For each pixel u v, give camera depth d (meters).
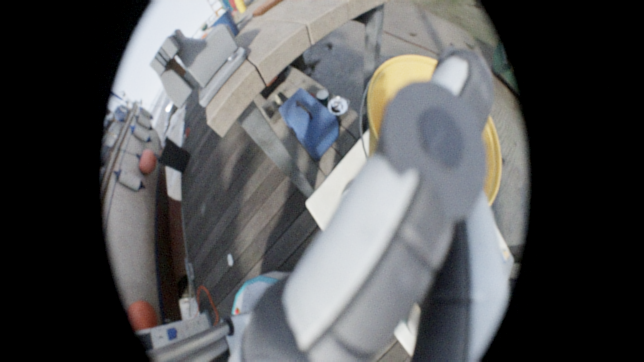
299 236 0.942
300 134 0.676
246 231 1.069
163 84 0.139
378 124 0.314
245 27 0.330
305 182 0.601
